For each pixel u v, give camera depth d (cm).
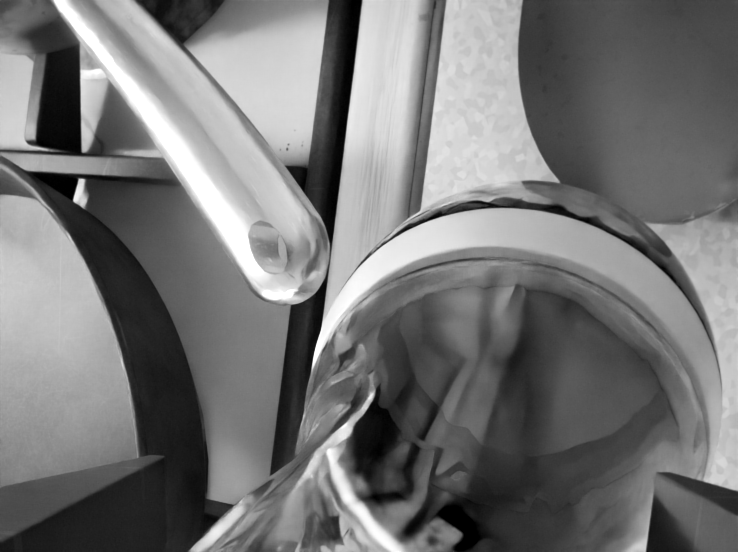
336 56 39.1
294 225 26.3
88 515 10.0
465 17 35.4
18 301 44.7
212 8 43.4
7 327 45.1
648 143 31.4
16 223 44.7
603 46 32.4
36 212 44.0
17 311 44.8
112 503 10.6
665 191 30.8
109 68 30.8
